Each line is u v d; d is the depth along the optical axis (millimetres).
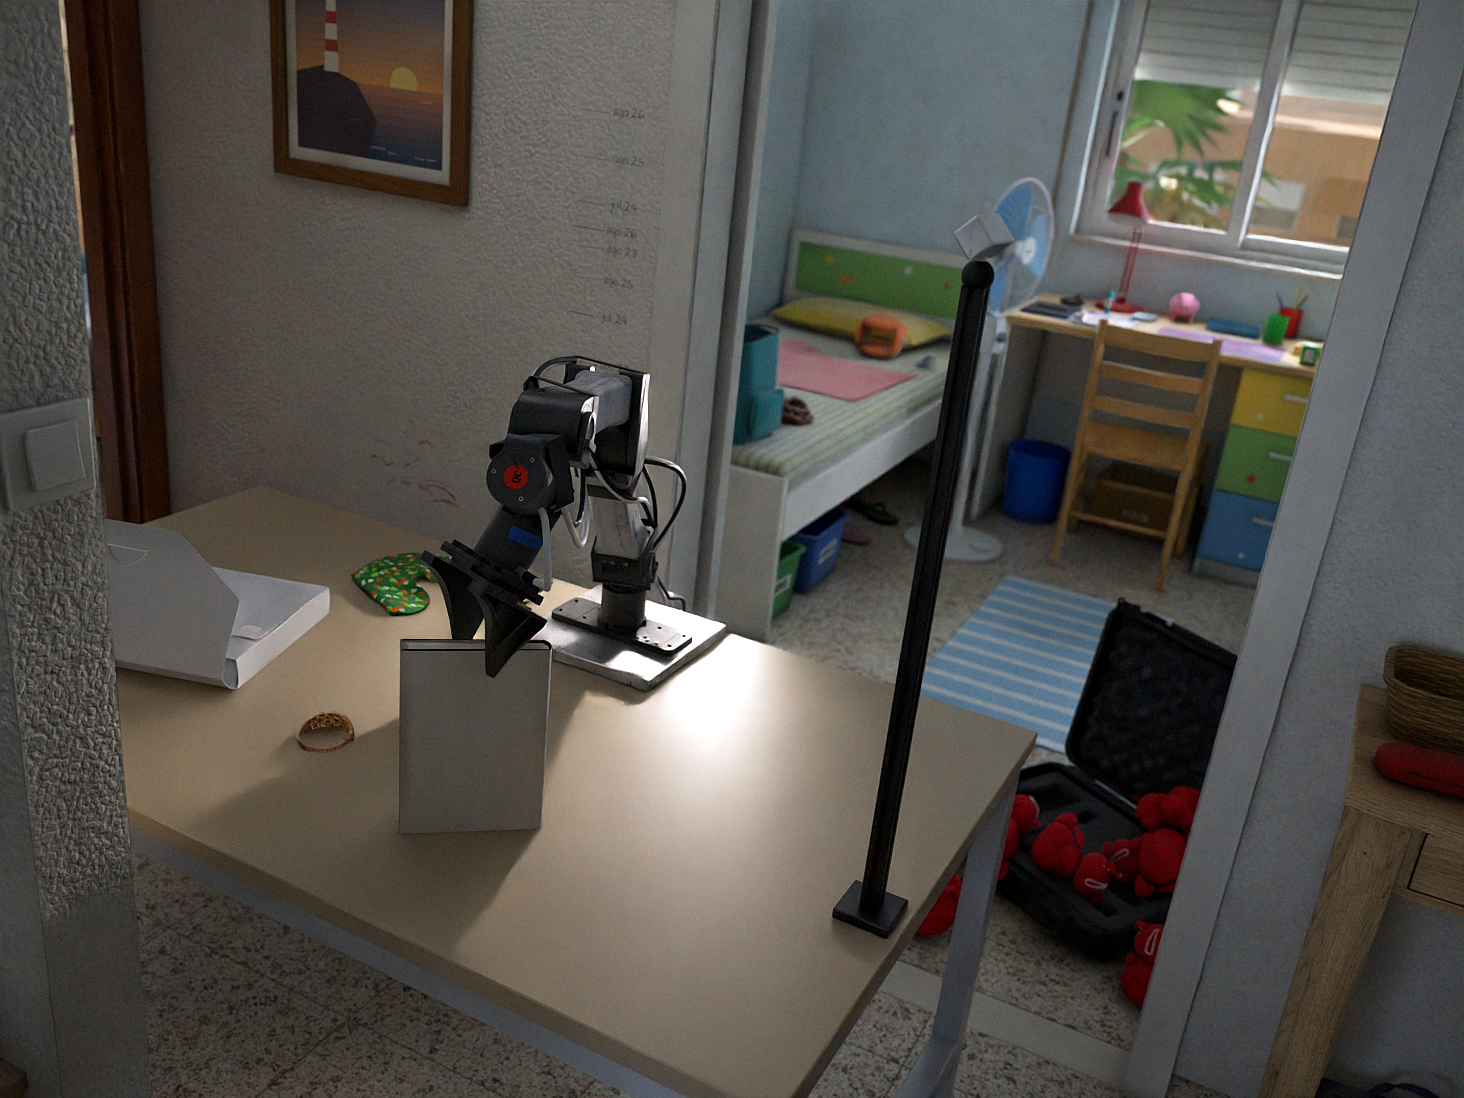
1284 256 4563
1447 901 1516
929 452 5245
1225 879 1936
